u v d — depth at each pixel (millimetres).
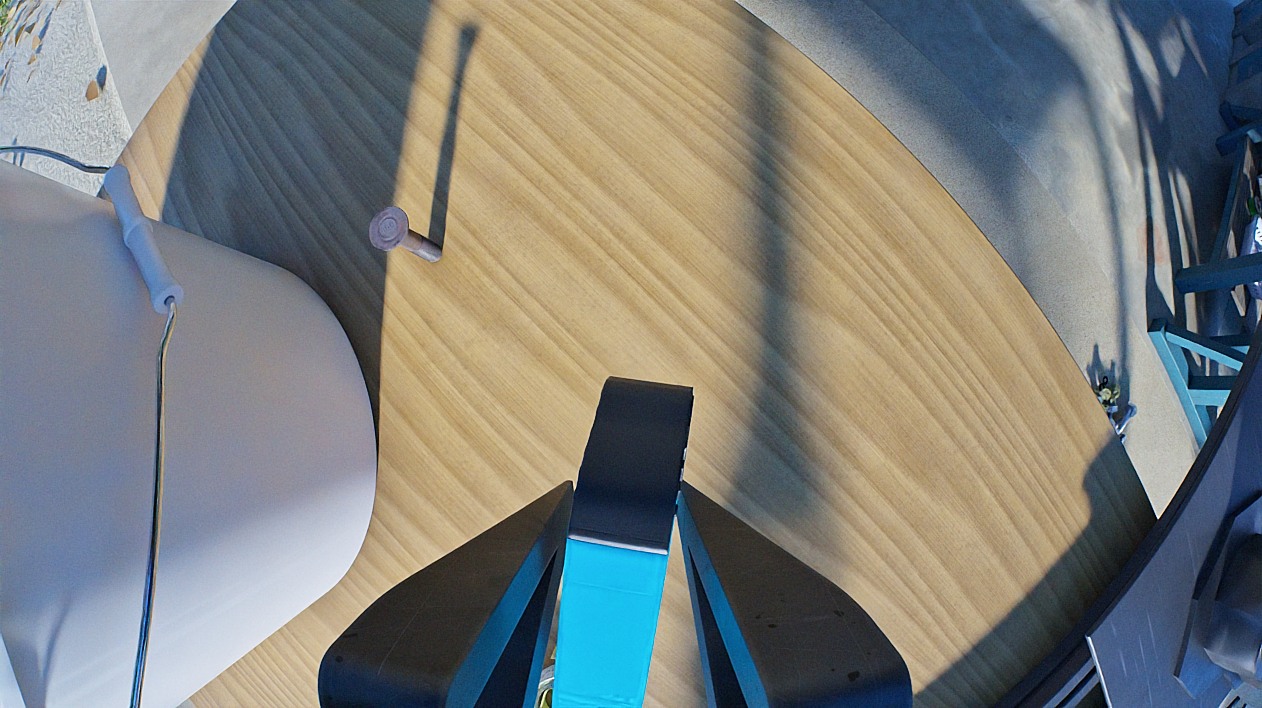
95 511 96
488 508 312
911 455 303
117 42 1228
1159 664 241
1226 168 1038
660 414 118
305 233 321
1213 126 1042
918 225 306
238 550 170
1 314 69
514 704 86
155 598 117
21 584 61
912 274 305
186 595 135
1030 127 1084
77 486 90
